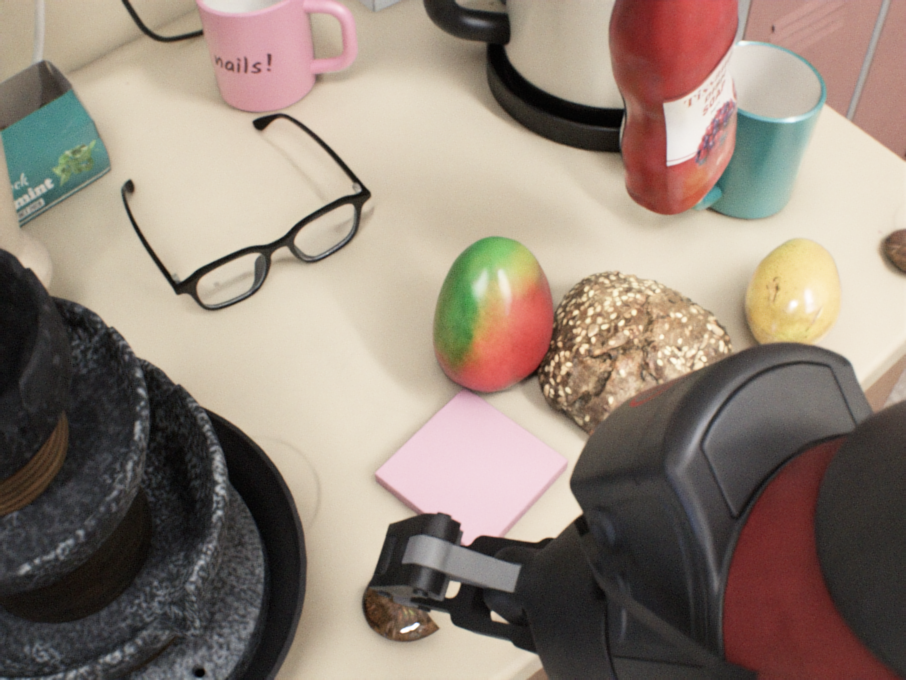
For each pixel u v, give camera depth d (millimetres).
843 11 956
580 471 250
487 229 683
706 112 503
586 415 579
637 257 667
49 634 399
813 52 976
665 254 668
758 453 217
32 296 331
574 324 596
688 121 496
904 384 1681
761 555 197
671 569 221
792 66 652
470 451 572
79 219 698
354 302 648
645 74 458
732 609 201
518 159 722
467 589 350
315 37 811
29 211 690
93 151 699
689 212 690
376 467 579
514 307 557
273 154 730
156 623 372
